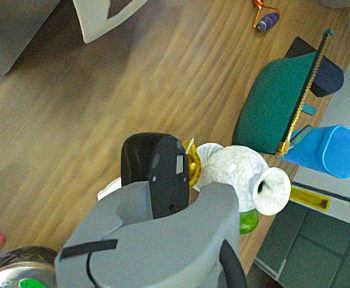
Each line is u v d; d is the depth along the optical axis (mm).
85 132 280
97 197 290
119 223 123
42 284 217
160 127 315
